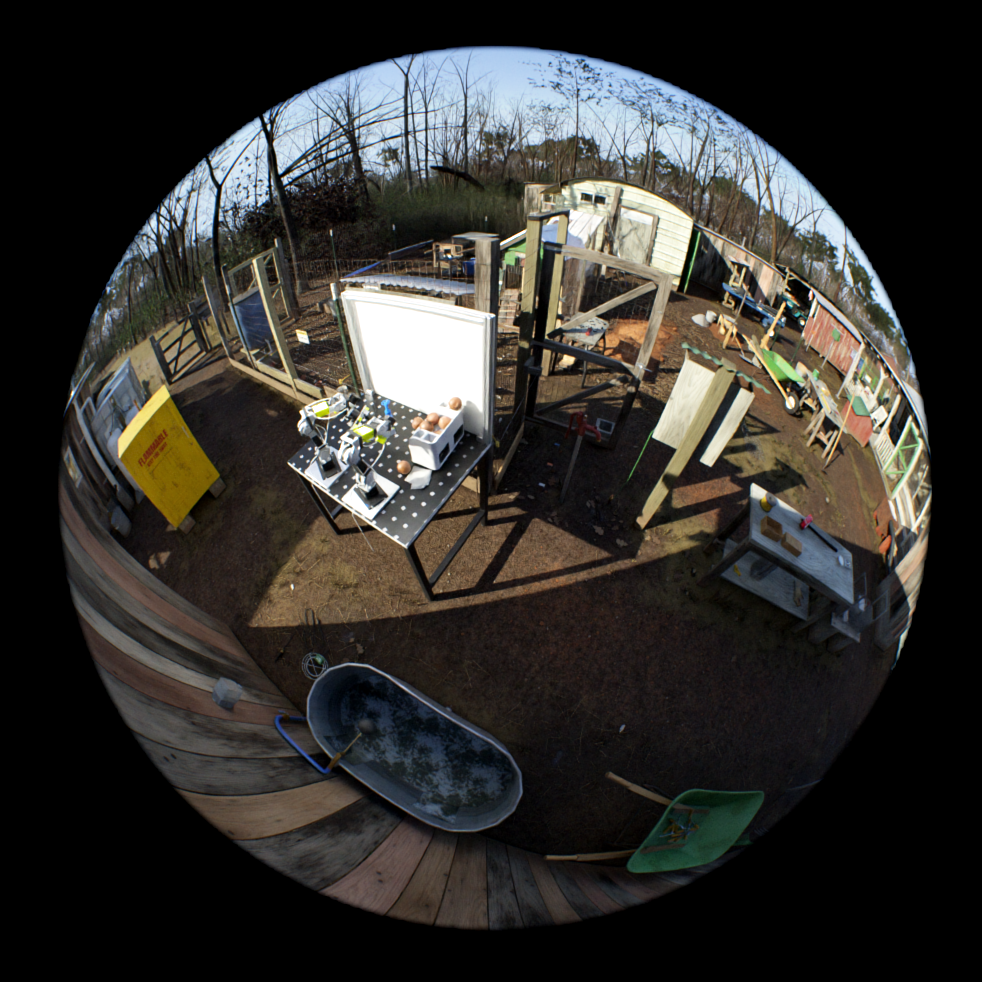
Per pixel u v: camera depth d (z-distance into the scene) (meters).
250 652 1.867
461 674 1.968
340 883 0.229
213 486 2.624
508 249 4.395
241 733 0.815
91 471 1.594
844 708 1.114
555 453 3.144
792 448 3.462
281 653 1.889
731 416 1.627
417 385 1.939
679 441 1.981
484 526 2.655
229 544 2.407
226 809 0.253
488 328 1.348
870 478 3.287
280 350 3.014
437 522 2.663
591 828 1.231
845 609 1.436
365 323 1.761
